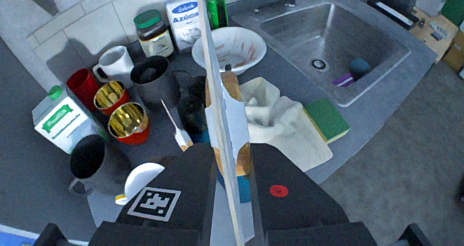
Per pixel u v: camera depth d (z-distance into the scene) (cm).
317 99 46.7
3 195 17.2
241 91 46.9
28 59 35.4
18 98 29.9
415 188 115.4
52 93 27.4
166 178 9.2
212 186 10.5
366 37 70.1
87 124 35.1
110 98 45.6
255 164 10.5
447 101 156.4
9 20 25.2
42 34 34.0
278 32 72.3
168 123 44.6
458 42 163.4
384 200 114.3
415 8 115.3
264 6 70.3
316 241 5.3
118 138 35.4
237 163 11.3
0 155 19.7
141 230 5.5
